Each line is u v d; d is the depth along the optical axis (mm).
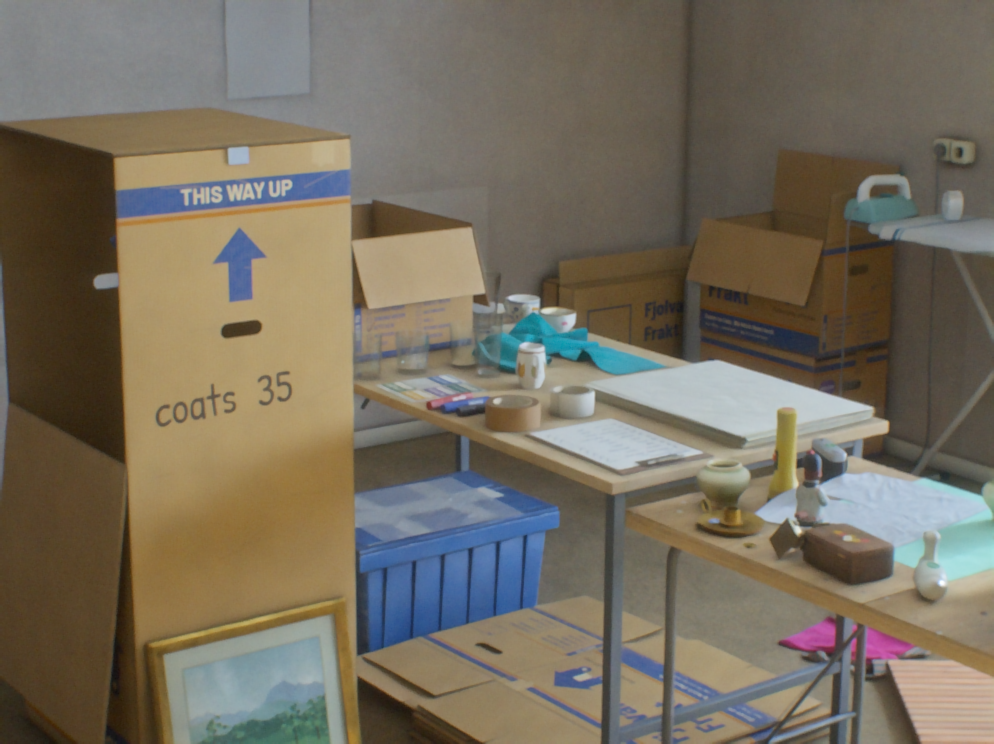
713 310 6491
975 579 3202
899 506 3574
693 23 6978
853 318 6216
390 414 6543
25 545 4096
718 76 6908
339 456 4001
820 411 3979
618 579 3687
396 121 6327
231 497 3864
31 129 3900
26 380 4187
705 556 3391
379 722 4344
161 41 5770
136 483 3729
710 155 7000
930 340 6202
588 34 6733
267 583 3956
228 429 3829
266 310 3828
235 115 4171
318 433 3959
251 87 5982
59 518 3956
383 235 4916
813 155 6512
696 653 4546
